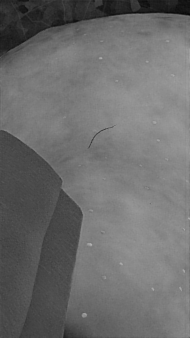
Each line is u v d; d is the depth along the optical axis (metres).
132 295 0.097
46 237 0.068
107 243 0.101
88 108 0.127
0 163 0.072
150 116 0.126
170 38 0.138
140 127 0.125
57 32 0.147
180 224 0.110
